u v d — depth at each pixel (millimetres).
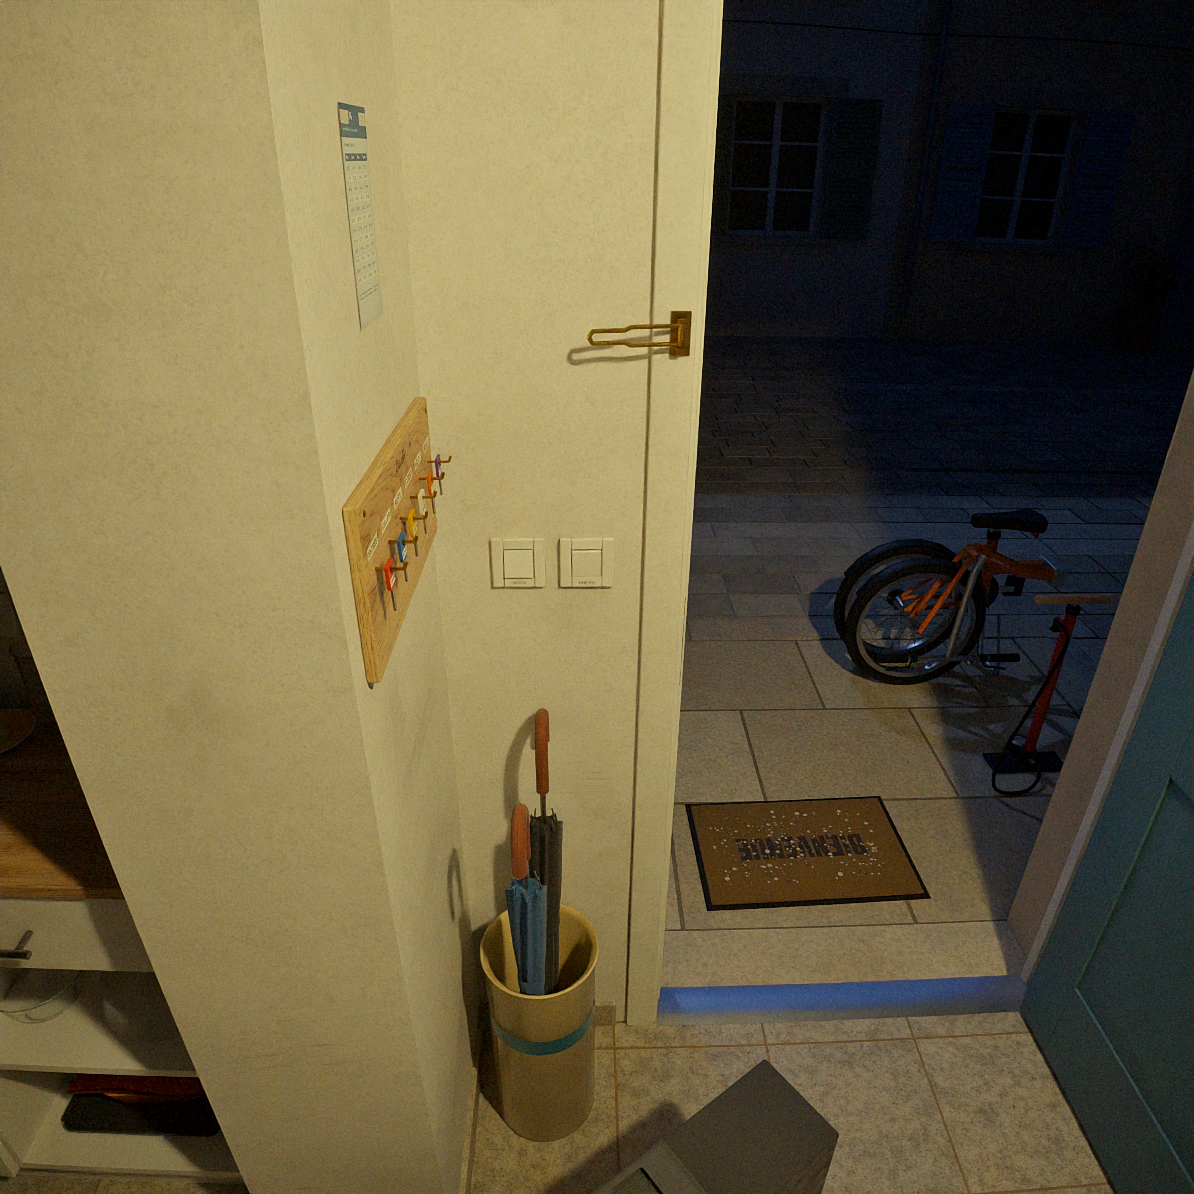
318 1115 1181
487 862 1598
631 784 1514
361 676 852
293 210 640
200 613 782
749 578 3798
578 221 1068
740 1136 1169
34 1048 1323
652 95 1001
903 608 3029
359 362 843
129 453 706
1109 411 6477
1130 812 1478
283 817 904
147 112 584
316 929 990
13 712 1348
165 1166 1437
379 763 926
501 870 1609
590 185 1048
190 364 672
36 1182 1489
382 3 911
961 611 2808
